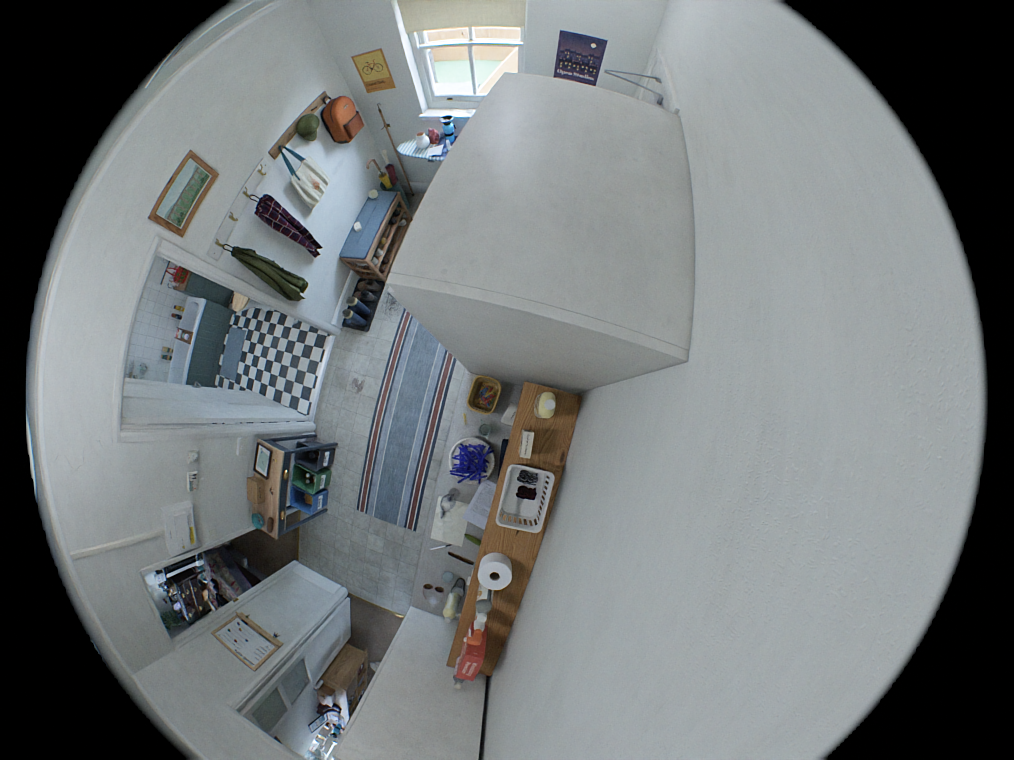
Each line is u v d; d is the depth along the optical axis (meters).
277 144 0.951
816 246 0.152
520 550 1.104
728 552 0.224
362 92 1.220
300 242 1.543
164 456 0.827
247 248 1.121
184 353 2.227
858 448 0.103
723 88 0.232
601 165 0.450
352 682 1.747
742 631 0.150
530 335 0.557
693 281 0.431
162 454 0.812
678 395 0.436
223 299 2.464
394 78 1.123
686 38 0.264
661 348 0.425
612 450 0.677
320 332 2.544
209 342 2.321
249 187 0.952
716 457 0.301
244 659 0.870
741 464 0.252
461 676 0.844
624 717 0.211
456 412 1.575
